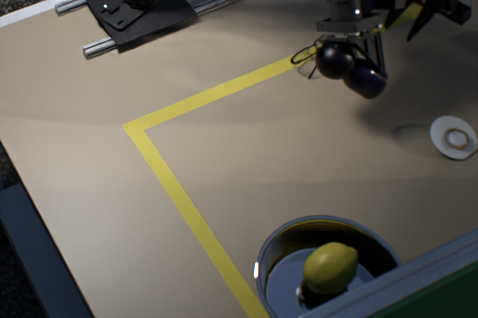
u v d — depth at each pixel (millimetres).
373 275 1532
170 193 1651
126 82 1825
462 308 997
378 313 889
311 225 1538
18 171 1689
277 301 1507
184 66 1849
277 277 1535
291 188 1653
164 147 1718
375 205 1627
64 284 2081
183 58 1864
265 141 1723
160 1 1934
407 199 1634
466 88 1797
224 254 1568
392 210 1619
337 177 1667
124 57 1869
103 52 1875
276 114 1764
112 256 1570
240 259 1561
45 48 1889
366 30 1667
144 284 1534
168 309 1504
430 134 1701
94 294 1524
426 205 1625
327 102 1781
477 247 941
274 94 1797
